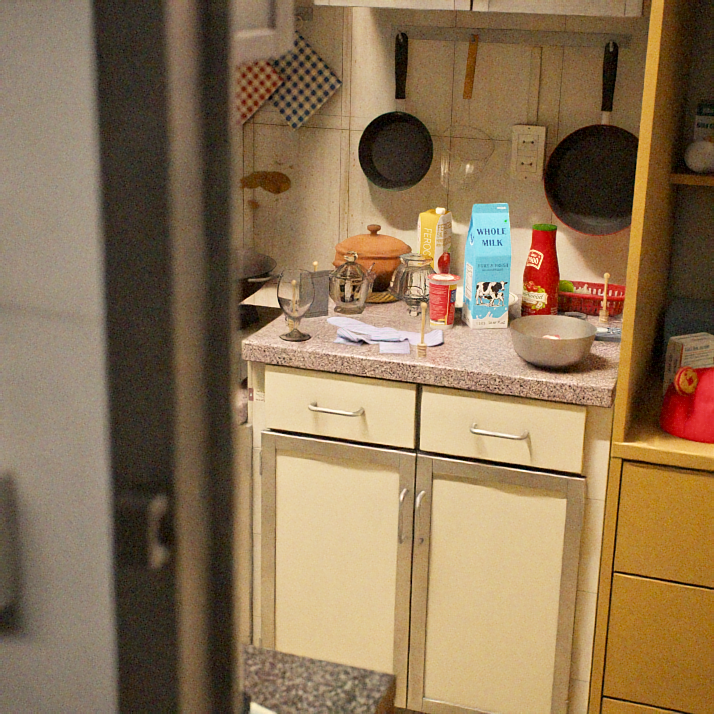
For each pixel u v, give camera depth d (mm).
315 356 2613
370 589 2739
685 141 2575
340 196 3163
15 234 605
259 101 3128
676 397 2218
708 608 2220
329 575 2763
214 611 675
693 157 2389
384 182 3068
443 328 2772
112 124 572
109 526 634
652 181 2130
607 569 2260
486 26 2934
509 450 2540
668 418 2228
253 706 1352
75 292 603
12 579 655
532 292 2835
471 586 2658
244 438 2731
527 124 2952
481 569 2639
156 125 566
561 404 2478
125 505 603
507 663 2679
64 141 583
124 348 603
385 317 2856
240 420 2713
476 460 2587
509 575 2622
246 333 2901
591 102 2904
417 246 3039
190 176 588
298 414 2673
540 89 2933
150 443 613
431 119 3035
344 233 3187
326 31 3060
